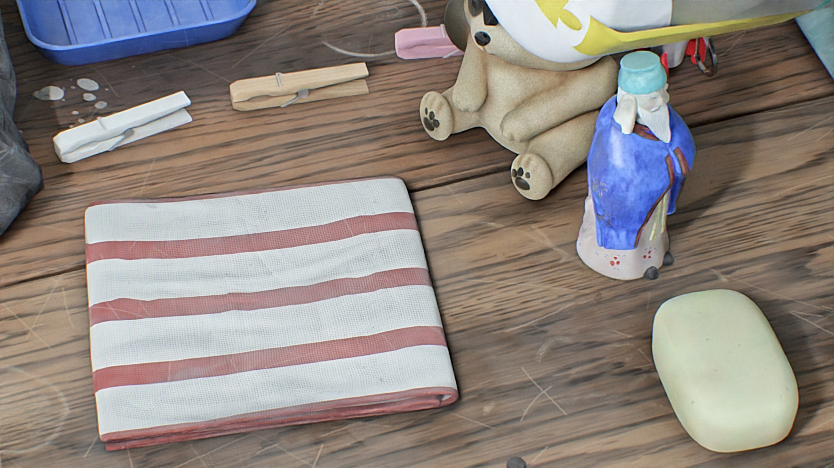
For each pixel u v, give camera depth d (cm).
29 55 108.6
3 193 96.1
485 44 96.6
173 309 93.8
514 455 88.9
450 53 108.8
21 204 97.0
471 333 94.2
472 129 104.7
